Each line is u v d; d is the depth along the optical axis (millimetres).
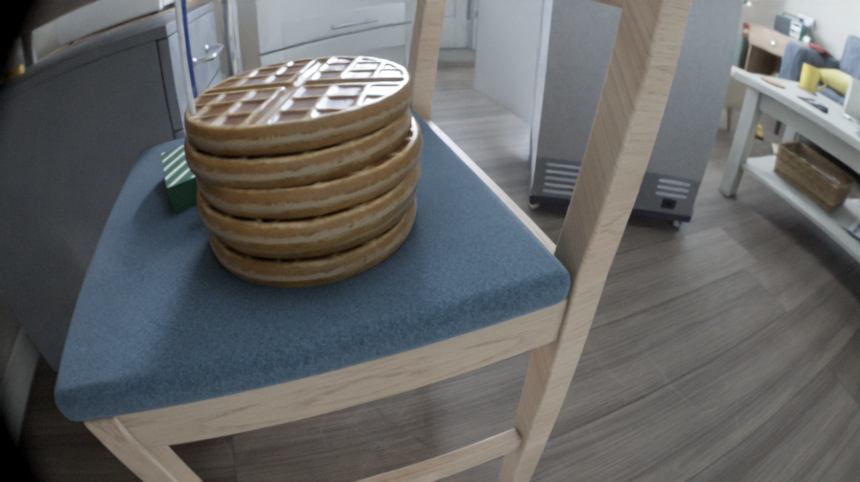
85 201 517
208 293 274
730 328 875
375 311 272
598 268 321
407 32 1704
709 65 881
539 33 1310
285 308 269
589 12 871
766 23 2513
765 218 1284
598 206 288
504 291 293
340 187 251
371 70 322
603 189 282
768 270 1050
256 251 274
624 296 963
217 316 257
